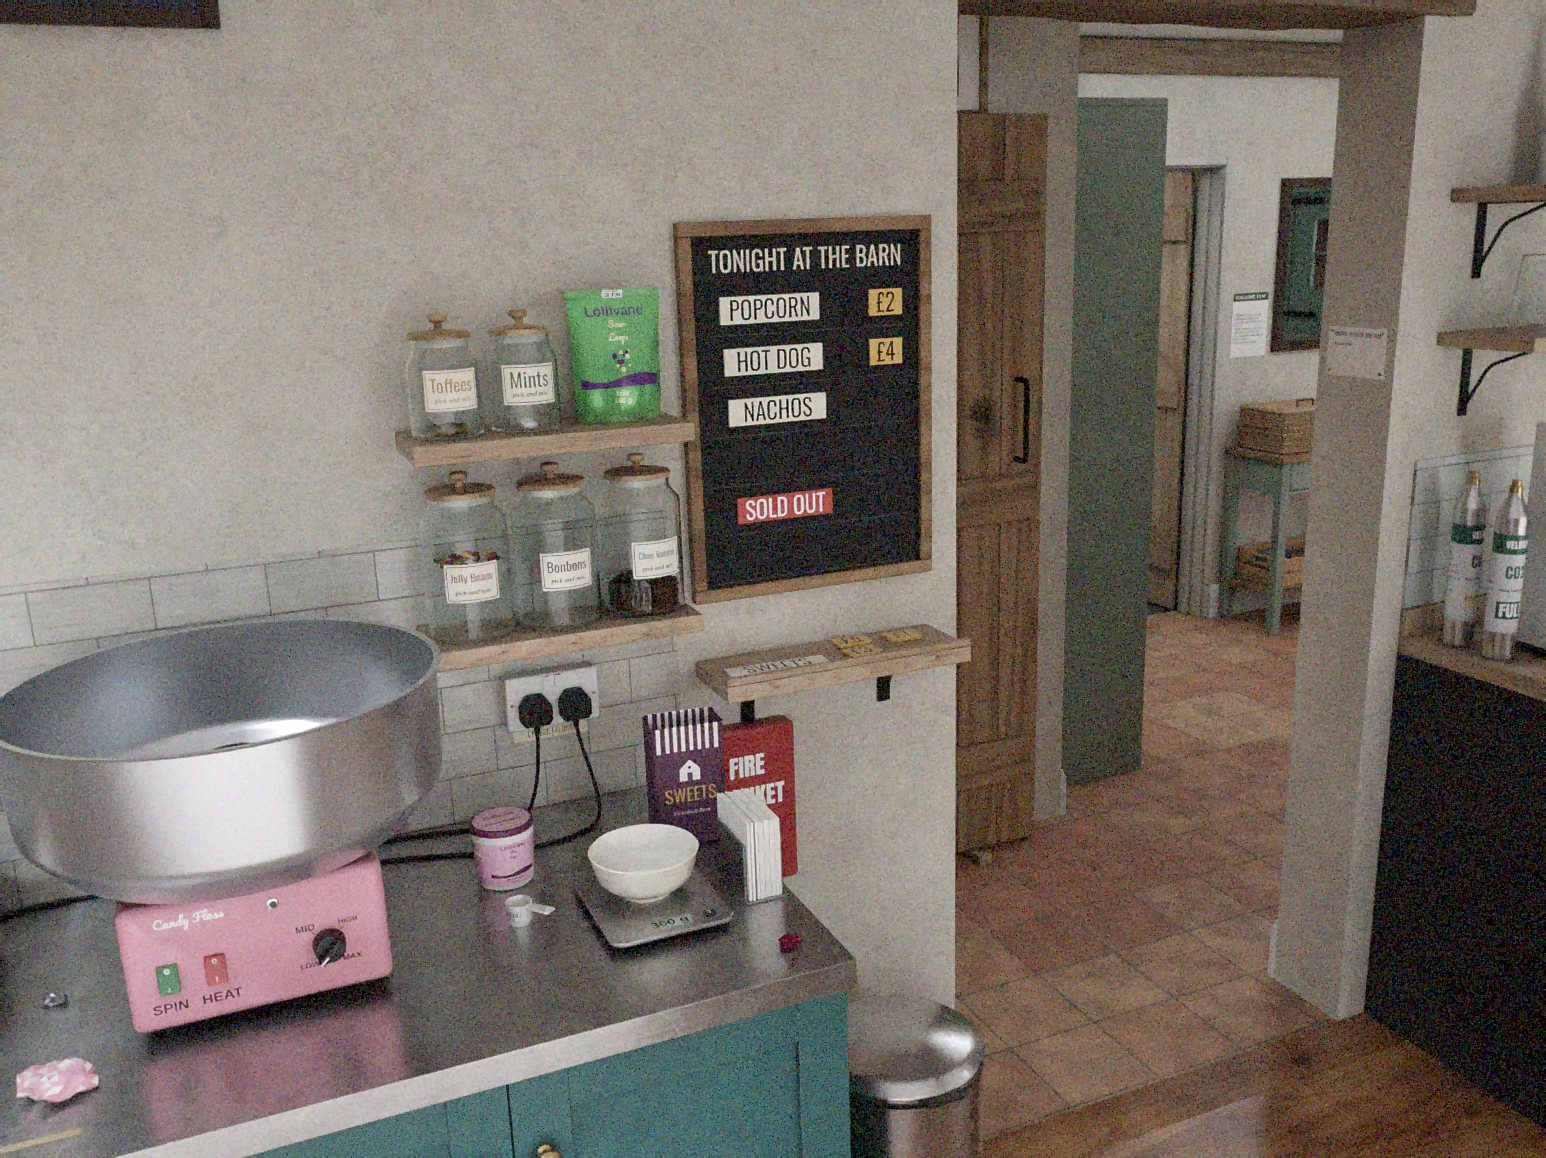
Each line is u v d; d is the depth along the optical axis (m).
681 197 2.005
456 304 1.909
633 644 2.131
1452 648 2.746
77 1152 1.348
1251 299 5.837
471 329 1.926
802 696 2.288
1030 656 3.837
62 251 1.700
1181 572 6.207
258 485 1.858
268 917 1.536
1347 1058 2.916
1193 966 3.294
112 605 1.810
